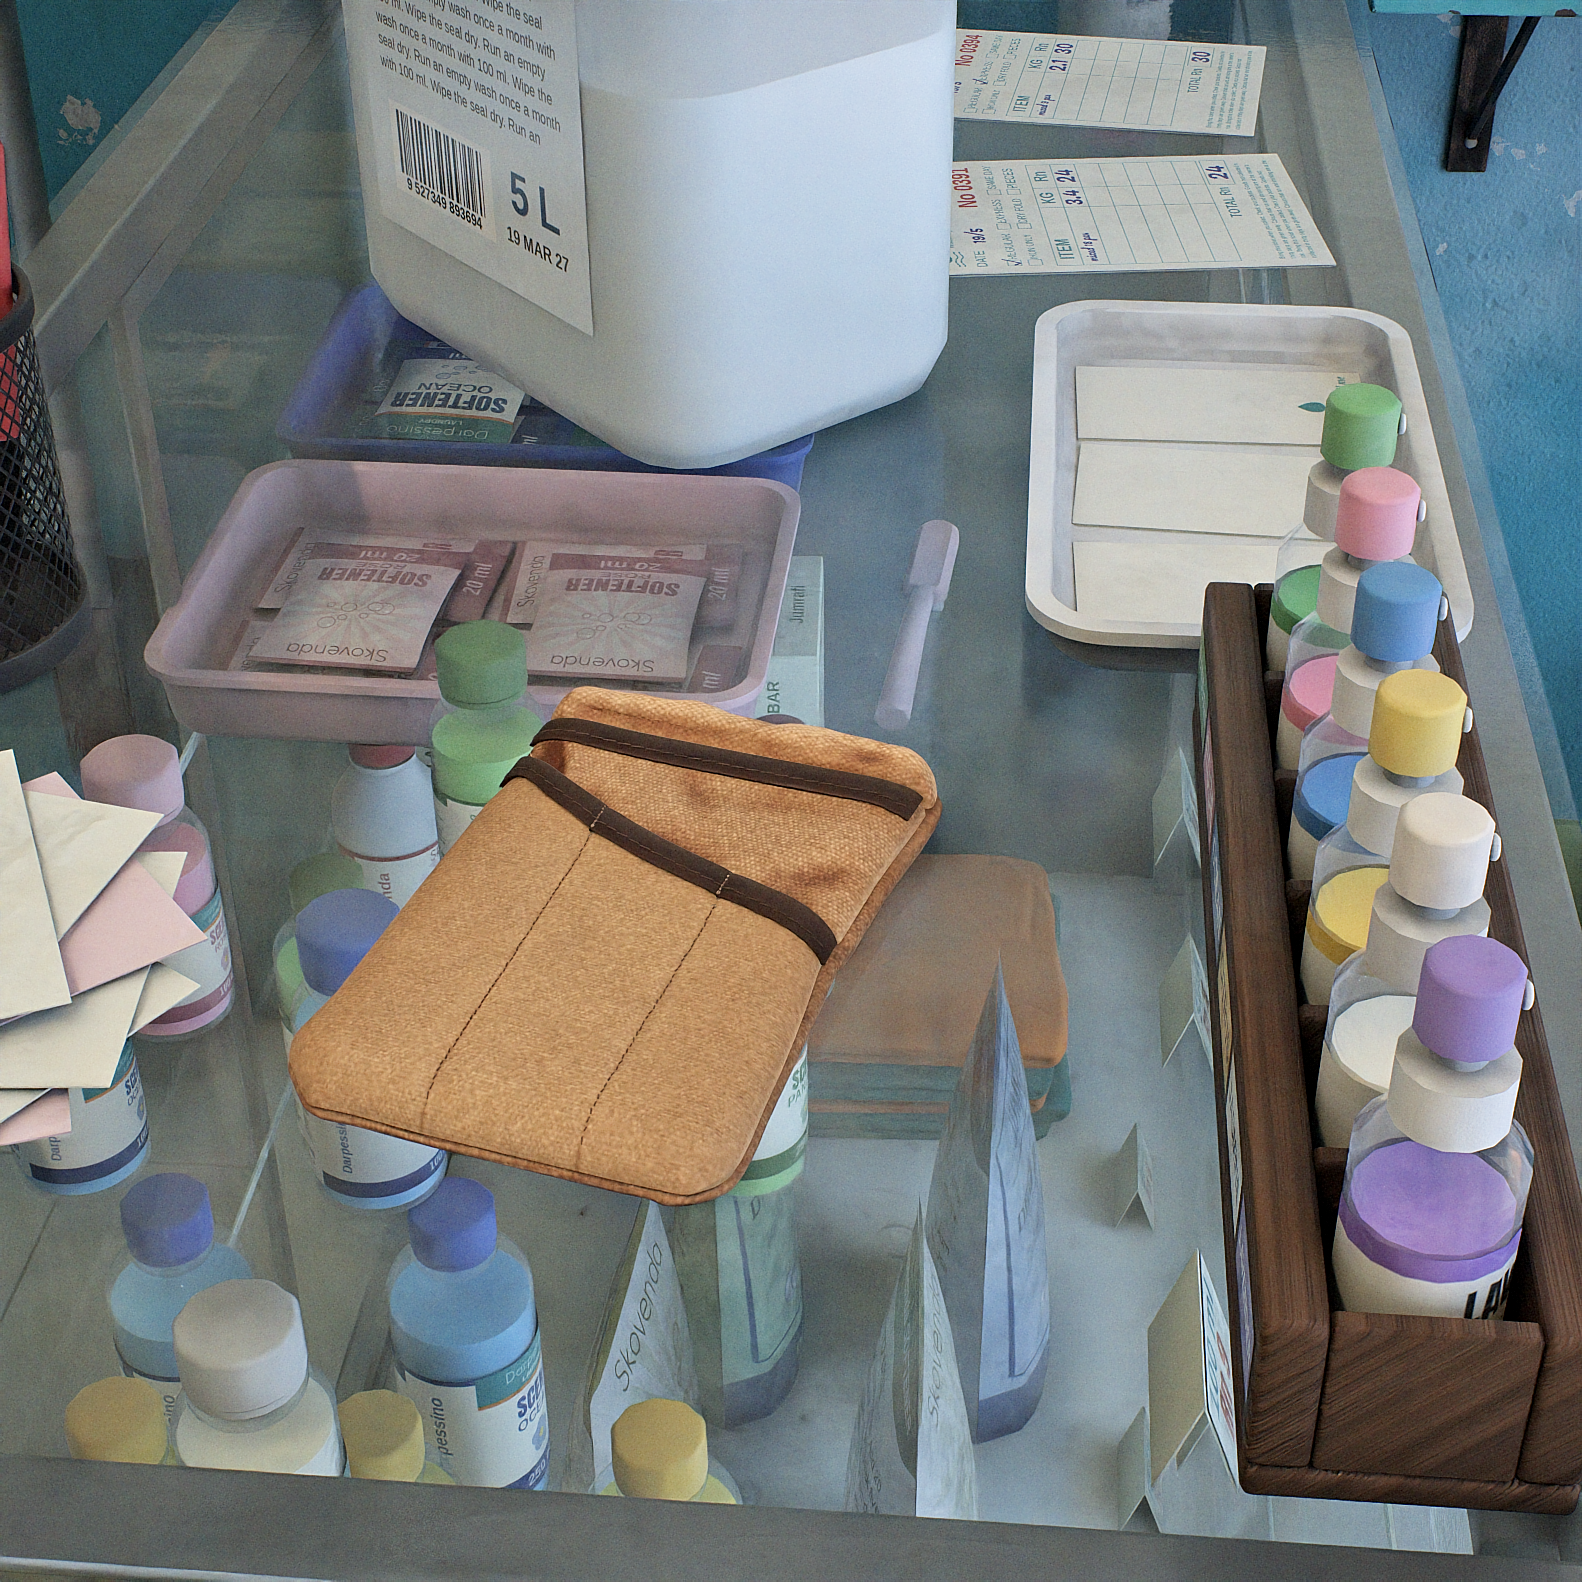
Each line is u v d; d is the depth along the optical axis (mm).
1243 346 837
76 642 702
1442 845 447
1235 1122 499
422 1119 533
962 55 1085
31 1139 517
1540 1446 449
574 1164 524
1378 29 1525
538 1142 526
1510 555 1716
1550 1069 492
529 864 594
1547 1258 451
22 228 1490
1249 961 519
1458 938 424
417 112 796
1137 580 720
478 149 775
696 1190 519
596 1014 550
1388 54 1533
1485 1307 446
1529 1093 486
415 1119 534
